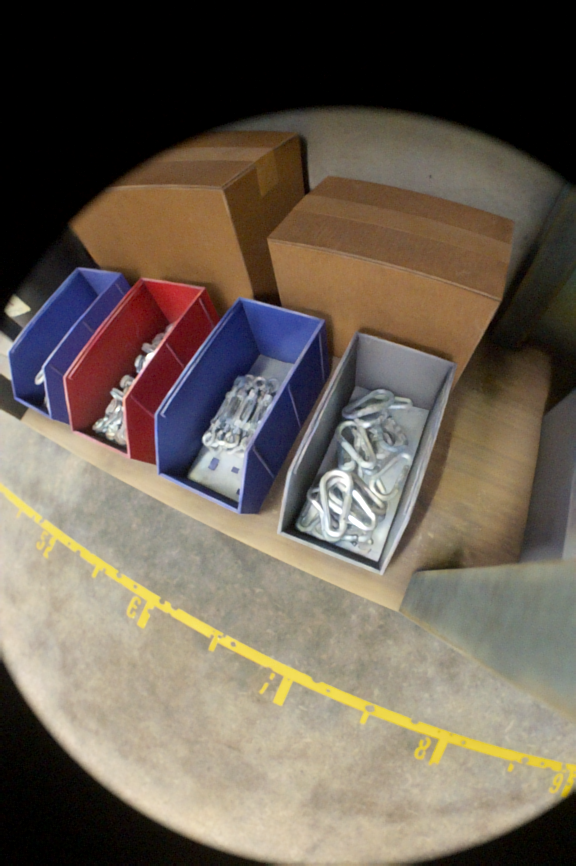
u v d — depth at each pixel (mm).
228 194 300
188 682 497
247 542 428
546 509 389
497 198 358
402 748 466
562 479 371
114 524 581
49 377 394
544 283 383
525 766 445
